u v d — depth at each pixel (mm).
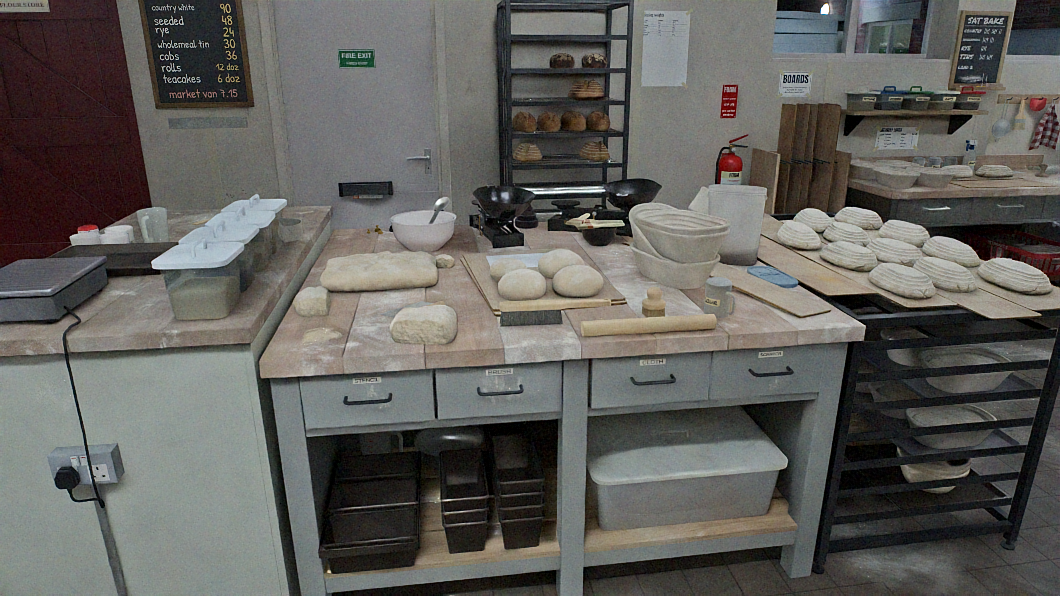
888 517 2165
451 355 1684
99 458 1622
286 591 1869
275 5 3625
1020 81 4348
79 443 1648
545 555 1973
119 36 3527
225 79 3669
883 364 2322
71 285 1674
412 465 2277
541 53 3874
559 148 4061
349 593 2081
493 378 1748
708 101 4100
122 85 3602
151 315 1664
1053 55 4490
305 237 2406
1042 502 2490
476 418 1799
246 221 1968
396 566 1897
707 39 3982
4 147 3670
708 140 4177
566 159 3822
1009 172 4150
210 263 1563
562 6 3764
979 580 2116
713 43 3994
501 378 1751
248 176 3857
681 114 4101
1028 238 4732
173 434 1676
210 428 1685
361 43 3747
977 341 1997
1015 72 4323
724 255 2379
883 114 4074
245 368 1649
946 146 4418
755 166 4203
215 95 3687
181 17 3543
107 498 1705
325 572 1887
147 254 2191
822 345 1859
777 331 1796
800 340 1817
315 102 3809
